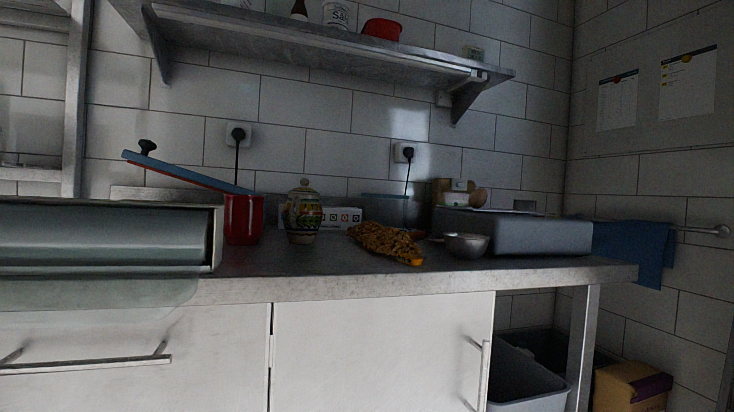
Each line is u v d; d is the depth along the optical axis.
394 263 0.534
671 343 0.963
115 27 0.832
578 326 0.727
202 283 0.391
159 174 0.883
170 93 0.883
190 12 0.693
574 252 0.689
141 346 0.397
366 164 1.078
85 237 0.357
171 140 0.889
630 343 1.079
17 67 0.767
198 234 0.396
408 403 0.526
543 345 1.352
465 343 0.557
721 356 0.846
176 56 0.883
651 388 0.832
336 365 0.483
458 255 0.608
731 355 0.760
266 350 0.448
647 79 1.063
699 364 0.891
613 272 0.631
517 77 1.267
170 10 0.680
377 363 0.504
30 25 0.747
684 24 0.961
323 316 0.473
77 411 0.377
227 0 0.771
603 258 0.705
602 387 0.887
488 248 0.654
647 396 0.827
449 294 0.542
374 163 1.087
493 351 0.989
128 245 0.372
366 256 0.579
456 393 0.556
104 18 0.823
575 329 0.734
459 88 1.110
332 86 1.031
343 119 1.046
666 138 1.003
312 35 0.781
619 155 1.153
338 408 0.487
